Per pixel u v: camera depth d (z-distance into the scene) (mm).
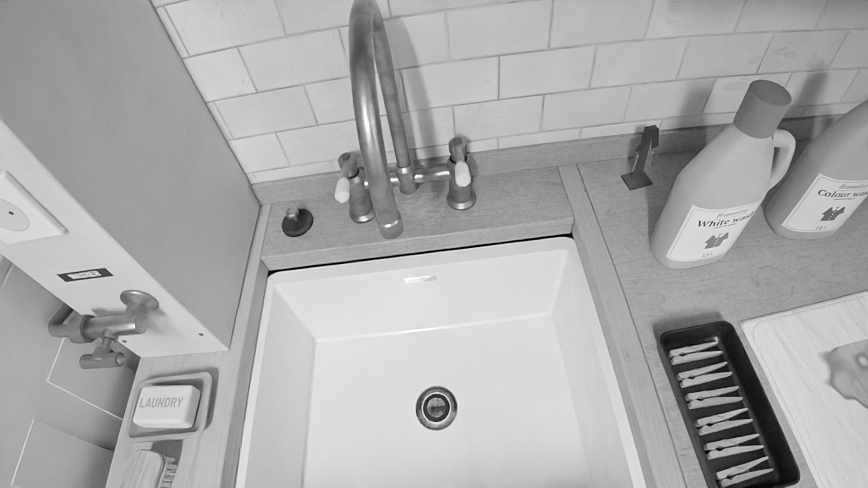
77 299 509
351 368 876
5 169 340
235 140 702
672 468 482
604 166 774
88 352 597
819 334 545
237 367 625
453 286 796
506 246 747
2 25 305
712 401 506
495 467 738
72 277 471
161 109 530
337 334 910
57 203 379
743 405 509
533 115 705
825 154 529
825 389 502
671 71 649
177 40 560
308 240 751
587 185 752
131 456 559
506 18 575
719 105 703
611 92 677
